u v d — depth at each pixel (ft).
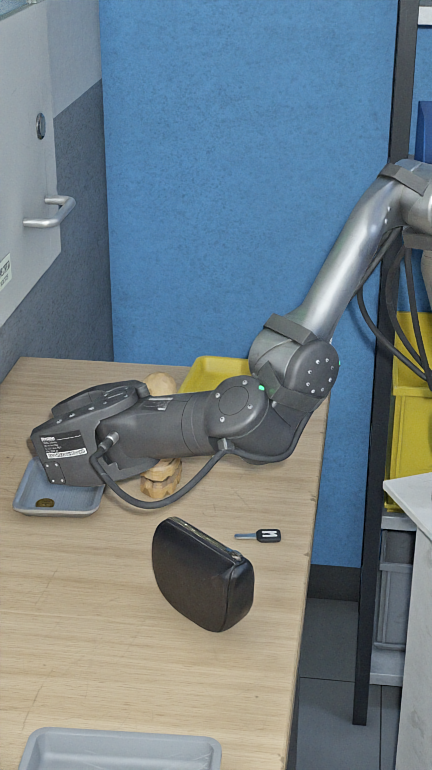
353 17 7.360
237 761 3.549
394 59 7.289
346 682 8.404
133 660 3.979
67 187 7.044
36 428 3.965
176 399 3.782
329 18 7.383
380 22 7.351
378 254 4.021
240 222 8.051
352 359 8.382
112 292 8.413
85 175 7.463
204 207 8.039
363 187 7.825
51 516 4.794
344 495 8.881
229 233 8.096
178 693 3.827
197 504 4.900
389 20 7.338
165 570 4.162
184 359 8.567
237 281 8.243
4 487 5.023
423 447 7.079
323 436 5.467
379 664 7.884
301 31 7.441
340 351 8.368
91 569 4.468
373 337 8.286
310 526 4.748
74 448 3.894
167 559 4.135
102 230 8.027
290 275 8.169
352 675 8.474
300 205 7.939
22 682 3.875
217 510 4.858
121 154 7.957
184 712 3.745
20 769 3.382
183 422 3.716
